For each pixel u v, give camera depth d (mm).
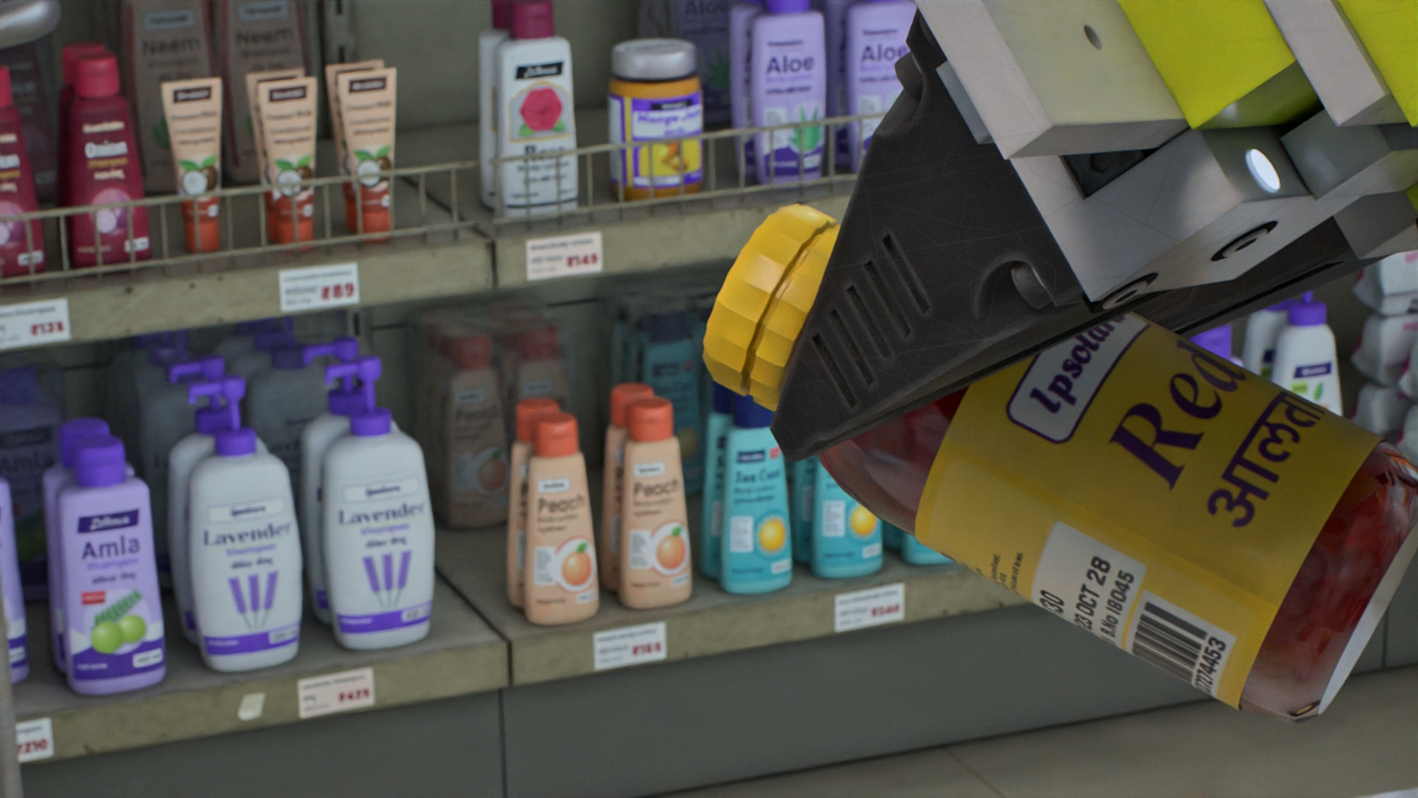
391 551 3158
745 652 3313
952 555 484
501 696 3250
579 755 3293
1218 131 403
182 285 2993
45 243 3116
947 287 430
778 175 3180
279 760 3200
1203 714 3467
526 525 3213
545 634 3209
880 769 3375
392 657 3177
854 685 3361
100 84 2960
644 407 3202
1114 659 3442
